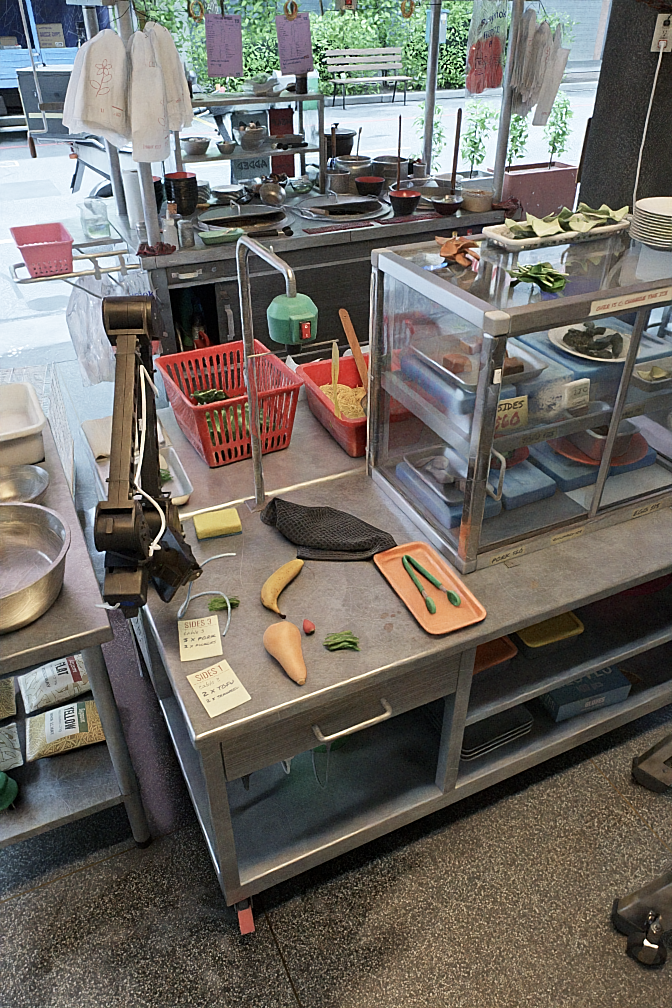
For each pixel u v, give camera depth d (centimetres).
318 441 196.6
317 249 311.3
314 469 185.0
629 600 183.8
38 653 127.2
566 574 151.0
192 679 127.9
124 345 123.1
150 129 244.3
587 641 172.2
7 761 162.6
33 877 167.9
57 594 135.0
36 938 157.0
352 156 377.7
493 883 166.2
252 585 148.7
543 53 296.5
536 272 130.1
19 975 151.1
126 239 301.4
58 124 528.0
